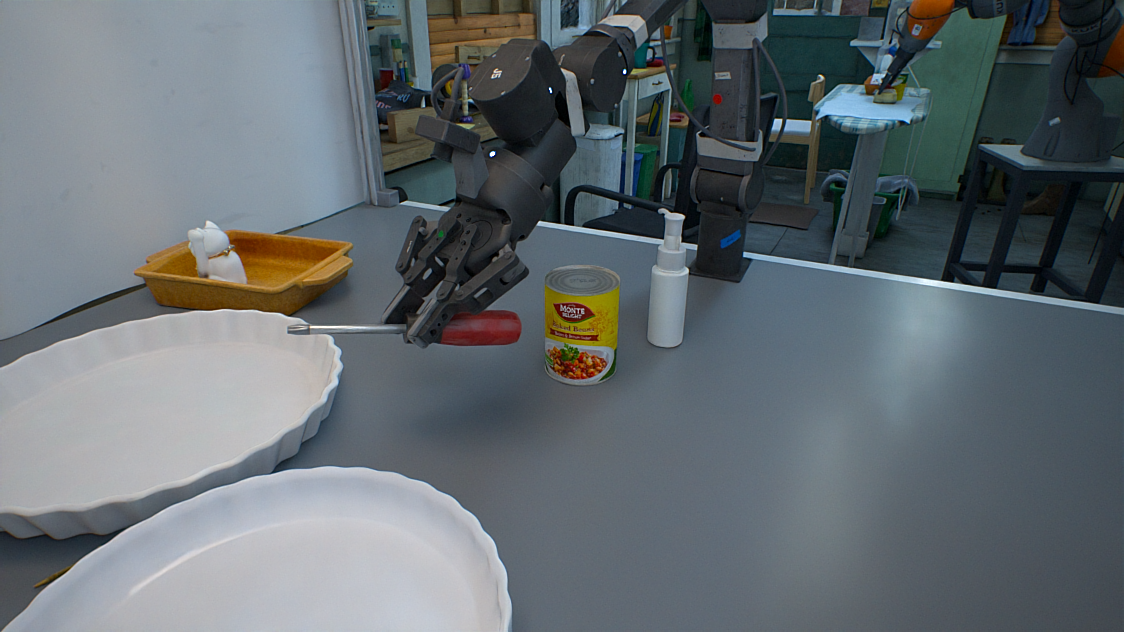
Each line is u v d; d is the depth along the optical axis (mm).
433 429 607
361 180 1253
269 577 447
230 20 959
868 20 3158
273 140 1060
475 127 1955
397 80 2086
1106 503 526
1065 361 727
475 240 546
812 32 4871
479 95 527
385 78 2340
